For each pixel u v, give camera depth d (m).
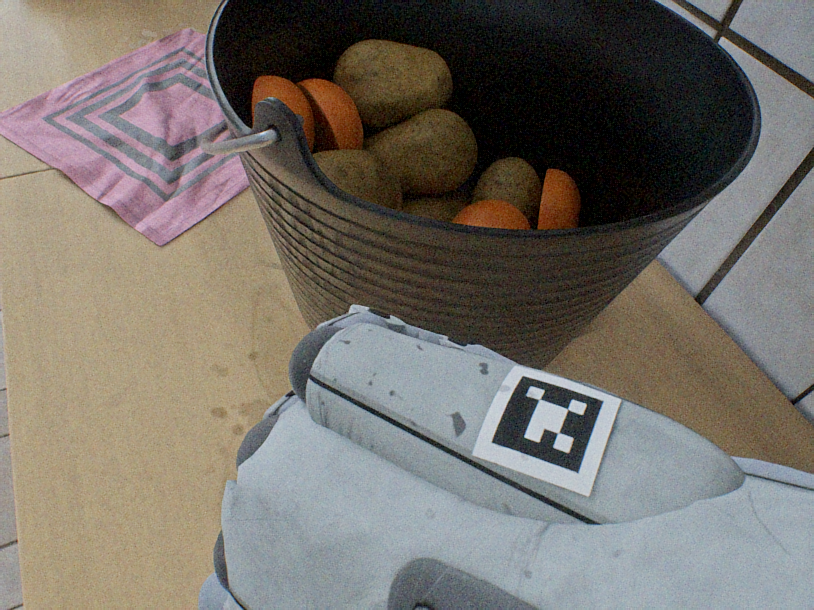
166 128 0.602
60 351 0.433
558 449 0.059
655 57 0.424
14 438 0.387
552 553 0.056
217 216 0.543
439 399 0.066
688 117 0.395
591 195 0.499
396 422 0.067
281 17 0.405
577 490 0.057
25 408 0.401
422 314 0.316
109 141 0.593
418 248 0.261
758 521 0.050
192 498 0.376
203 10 0.798
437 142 0.434
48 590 0.332
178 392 0.423
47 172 0.556
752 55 0.450
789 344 0.488
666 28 0.411
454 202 0.490
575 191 0.478
